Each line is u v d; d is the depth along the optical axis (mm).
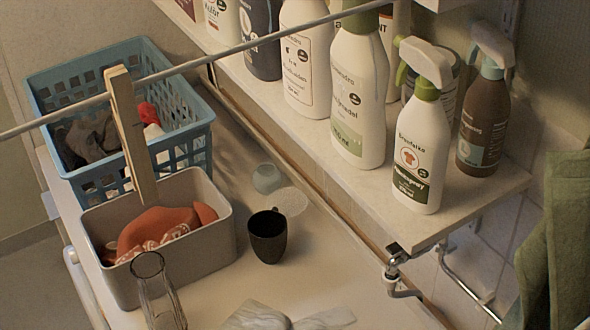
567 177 724
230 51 292
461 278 1160
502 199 843
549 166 745
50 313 2362
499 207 983
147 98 1793
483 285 1102
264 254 1311
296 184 1540
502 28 809
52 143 1338
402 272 1367
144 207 1378
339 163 903
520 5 770
